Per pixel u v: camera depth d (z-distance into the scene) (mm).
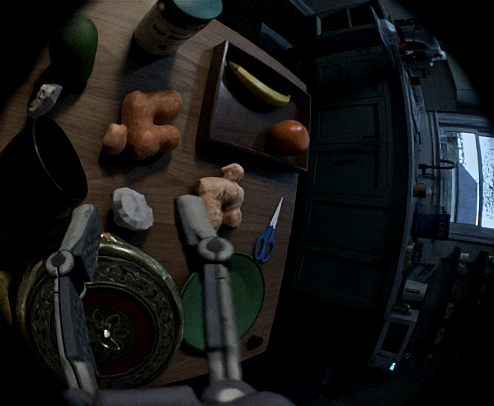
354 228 1461
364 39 1040
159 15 191
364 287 1344
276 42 1536
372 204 1377
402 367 1385
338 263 1510
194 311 369
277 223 501
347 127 1555
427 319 1361
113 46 230
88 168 245
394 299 1194
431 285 1404
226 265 79
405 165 1222
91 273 74
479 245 1115
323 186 1660
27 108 156
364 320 1300
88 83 221
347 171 1539
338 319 1482
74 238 72
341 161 1578
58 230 223
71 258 63
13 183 111
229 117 381
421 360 1162
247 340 478
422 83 1519
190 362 375
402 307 1141
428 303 1387
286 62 1563
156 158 309
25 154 113
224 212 370
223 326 55
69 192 202
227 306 61
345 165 1553
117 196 243
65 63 158
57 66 158
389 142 1308
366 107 1442
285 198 512
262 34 1424
